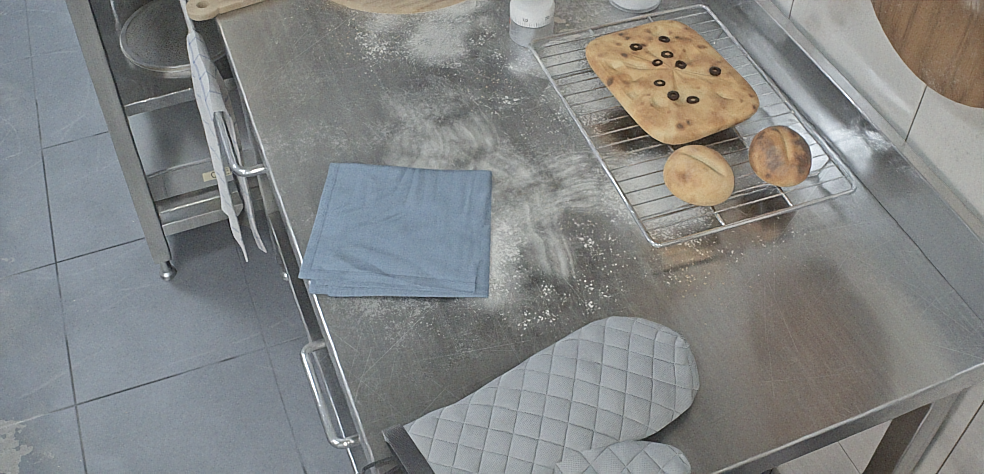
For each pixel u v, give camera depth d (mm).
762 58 1388
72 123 2647
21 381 2102
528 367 1037
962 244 1100
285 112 1343
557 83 1378
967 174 1108
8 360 2138
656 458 971
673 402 1012
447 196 1227
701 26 1464
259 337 2179
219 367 2127
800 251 1175
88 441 2006
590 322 1109
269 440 2009
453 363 1074
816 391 1046
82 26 1773
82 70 2796
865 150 1224
